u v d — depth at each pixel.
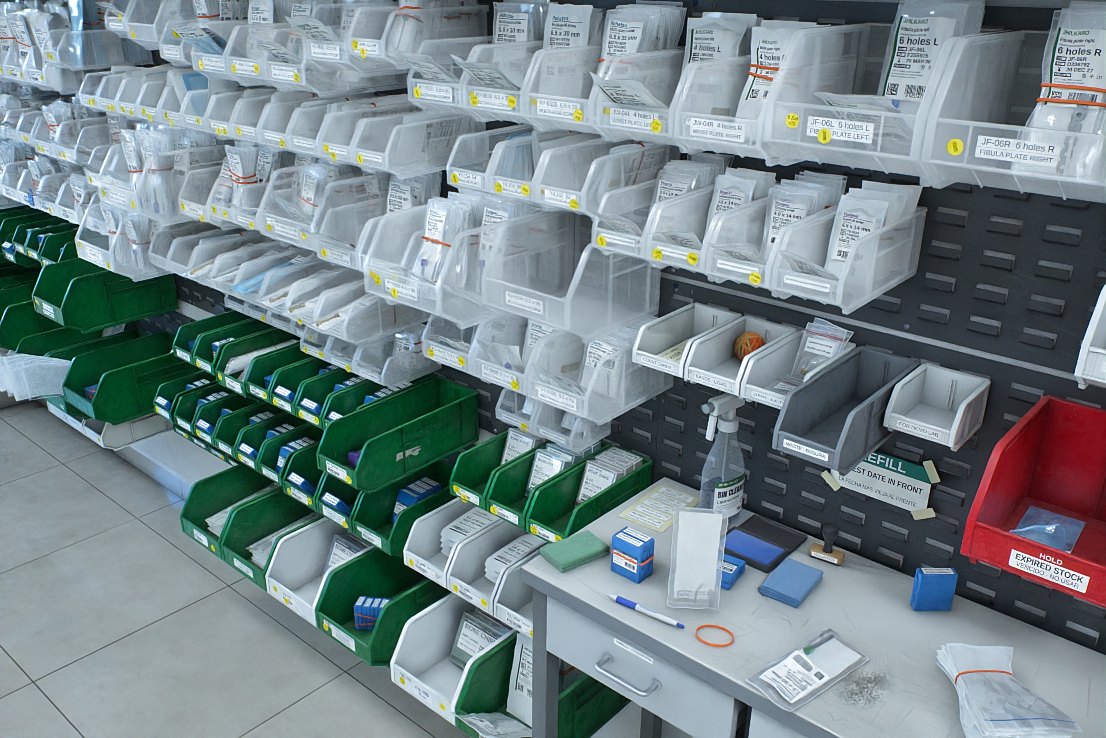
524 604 2.049
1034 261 1.346
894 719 1.289
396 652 2.132
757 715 1.362
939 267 1.437
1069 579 1.166
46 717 2.529
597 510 1.828
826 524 1.622
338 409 2.236
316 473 2.501
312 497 2.353
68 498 3.565
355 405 2.273
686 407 1.841
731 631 1.457
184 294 3.070
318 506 2.347
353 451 2.140
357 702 2.597
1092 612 1.426
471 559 2.099
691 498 1.818
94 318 2.925
